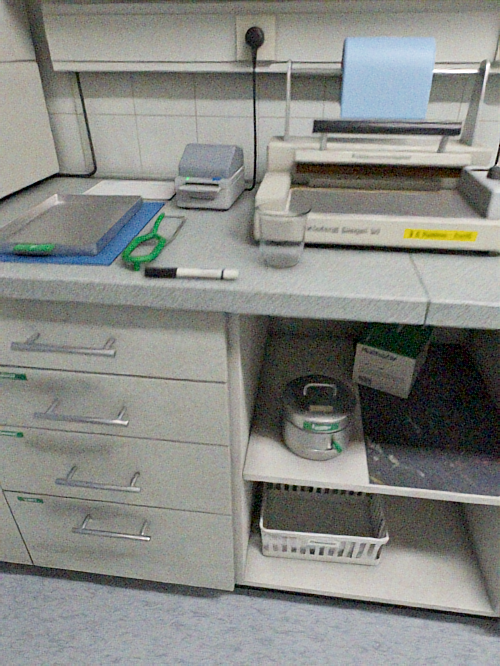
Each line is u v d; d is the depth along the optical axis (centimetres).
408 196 81.4
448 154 77.3
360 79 78.5
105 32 97.6
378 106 79.9
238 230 84.4
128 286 65.6
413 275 67.5
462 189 82.5
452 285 64.6
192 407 78.9
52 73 108.5
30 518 102.3
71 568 111.1
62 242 77.4
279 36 94.0
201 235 82.1
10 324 74.5
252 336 91.6
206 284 64.8
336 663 103.8
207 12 93.8
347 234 73.7
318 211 73.6
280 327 135.2
